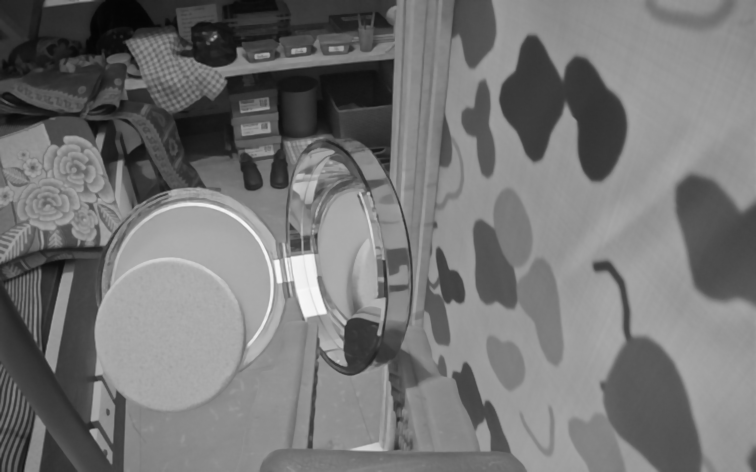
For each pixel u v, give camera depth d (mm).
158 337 183
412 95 237
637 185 133
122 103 1807
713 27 102
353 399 1495
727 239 108
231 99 2256
